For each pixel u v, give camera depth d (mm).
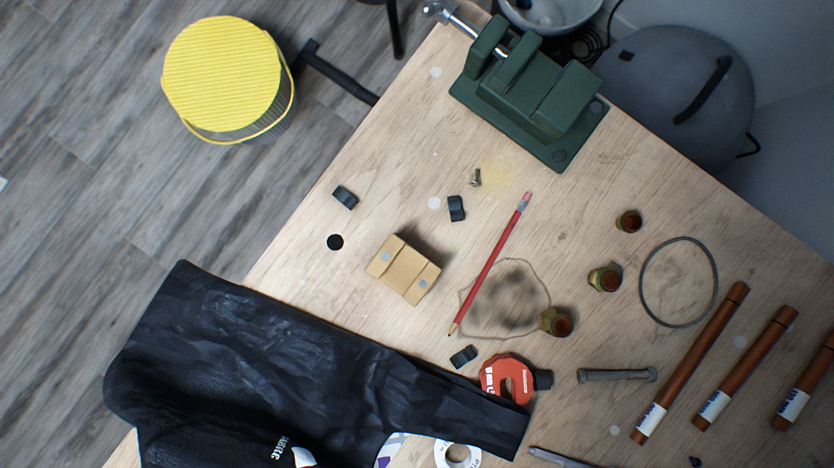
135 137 1400
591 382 548
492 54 505
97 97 1403
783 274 553
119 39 1410
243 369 542
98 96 1404
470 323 549
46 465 1365
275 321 529
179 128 1401
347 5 1416
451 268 552
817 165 919
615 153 557
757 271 553
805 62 1077
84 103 1403
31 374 1374
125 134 1400
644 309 551
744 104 962
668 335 550
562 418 546
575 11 1321
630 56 999
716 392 539
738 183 1127
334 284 550
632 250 553
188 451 445
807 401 548
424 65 560
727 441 546
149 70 1407
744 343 550
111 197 1393
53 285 1383
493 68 510
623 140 558
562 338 549
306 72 1408
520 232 553
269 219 1393
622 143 558
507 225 549
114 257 1387
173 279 563
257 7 1415
